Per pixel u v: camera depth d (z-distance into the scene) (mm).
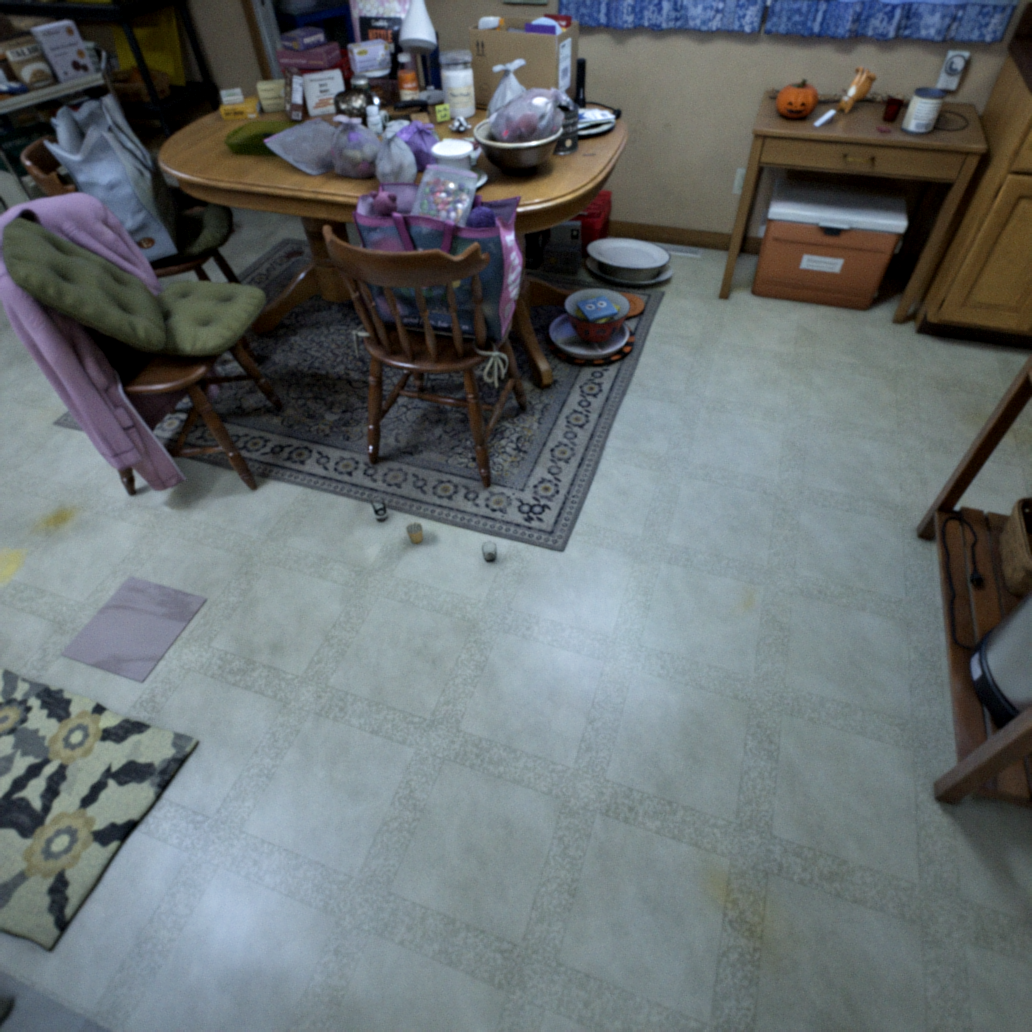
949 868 1382
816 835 1434
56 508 2191
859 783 1505
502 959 1302
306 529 2089
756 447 2273
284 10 3692
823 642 1753
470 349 1944
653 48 2736
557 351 2657
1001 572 1729
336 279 2781
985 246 2309
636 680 1697
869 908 1339
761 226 2783
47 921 1363
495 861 1421
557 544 2002
